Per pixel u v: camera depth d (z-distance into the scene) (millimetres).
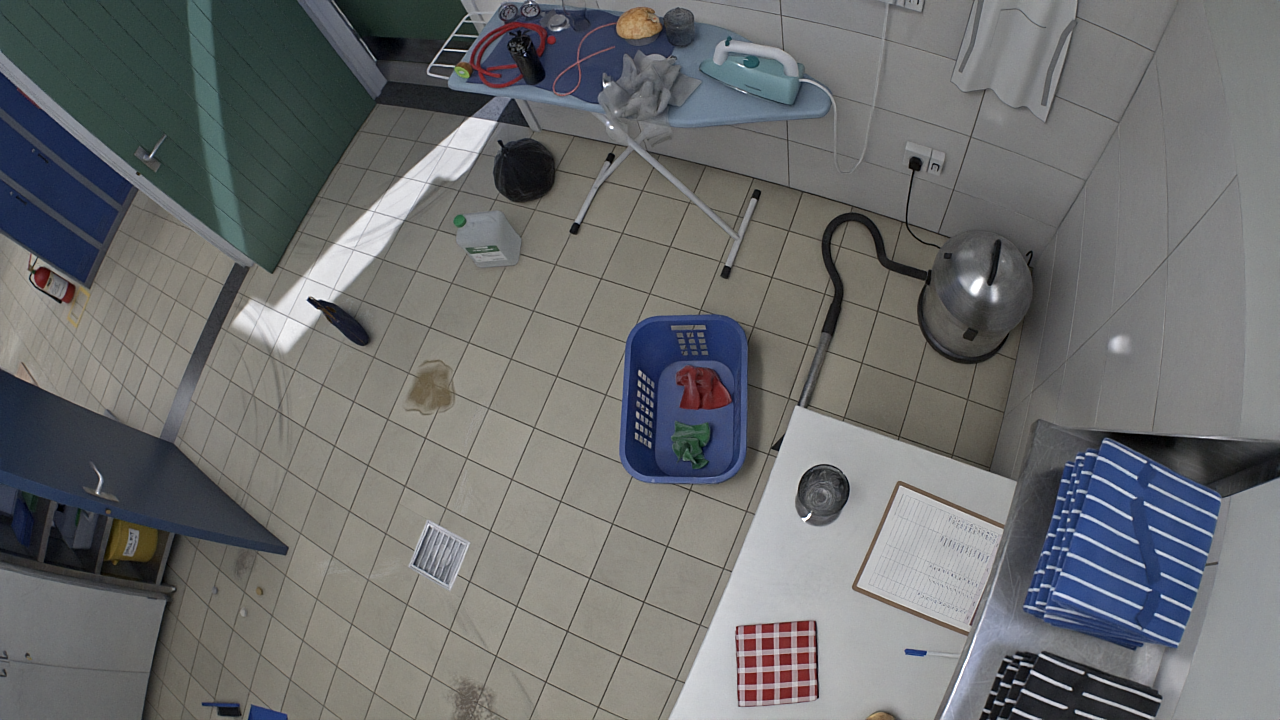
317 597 2341
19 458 1229
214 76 2149
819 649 1173
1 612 1388
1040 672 567
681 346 2401
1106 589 562
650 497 2248
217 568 2465
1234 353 658
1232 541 542
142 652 2198
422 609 2255
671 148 2605
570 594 2186
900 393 2200
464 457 2419
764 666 1175
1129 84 1264
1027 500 716
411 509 2388
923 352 2231
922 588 1168
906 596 1169
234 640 2338
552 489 2318
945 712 654
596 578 2189
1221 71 754
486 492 2357
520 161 2549
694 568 2144
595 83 1747
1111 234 1361
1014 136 1690
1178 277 913
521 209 2723
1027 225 2034
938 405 2161
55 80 1424
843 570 1215
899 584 1180
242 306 2897
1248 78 647
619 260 2558
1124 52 1188
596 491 2288
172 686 2313
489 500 2346
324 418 2589
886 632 1158
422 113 3045
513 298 2591
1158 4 997
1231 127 723
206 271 3049
